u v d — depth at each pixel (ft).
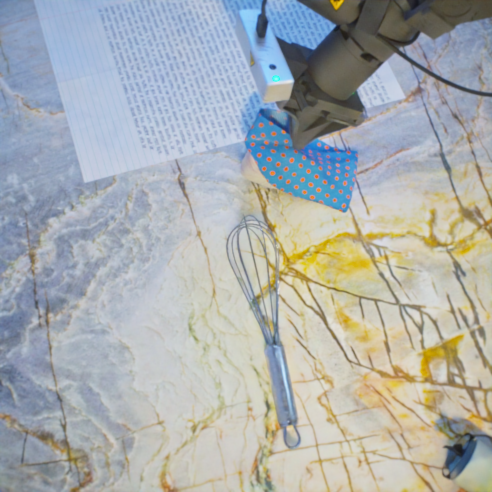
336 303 2.327
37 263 2.318
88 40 2.705
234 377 2.204
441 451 2.150
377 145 2.592
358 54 1.860
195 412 2.152
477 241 2.455
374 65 1.895
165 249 2.368
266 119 2.287
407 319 2.319
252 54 1.807
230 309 2.295
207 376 2.200
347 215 2.464
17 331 2.220
